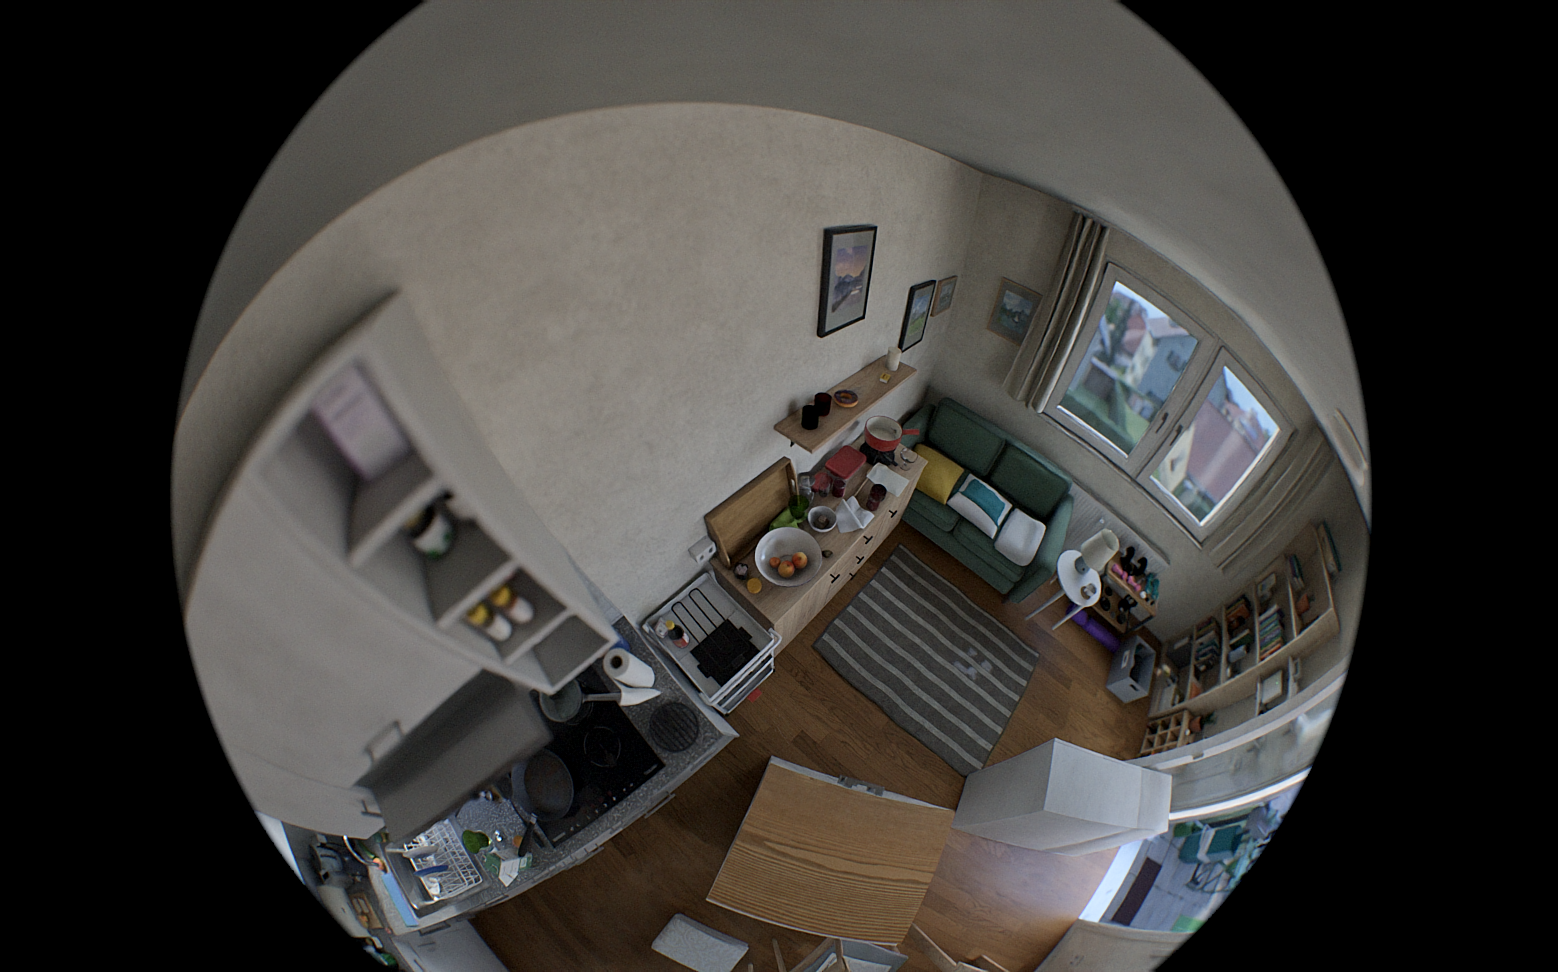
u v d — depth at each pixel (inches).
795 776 41.40
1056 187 29.84
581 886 42.25
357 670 9.27
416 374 10.80
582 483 33.95
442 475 11.19
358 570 9.06
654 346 31.38
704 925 39.74
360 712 9.50
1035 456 80.03
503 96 5.63
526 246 17.42
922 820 35.62
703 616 59.67
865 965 24.39
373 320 6.62
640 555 47.85
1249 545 33.70
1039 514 83.35
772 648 52.17
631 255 23.96
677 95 14.20
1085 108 4.38
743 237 30.30
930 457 92.29
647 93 12.45
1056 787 33.81
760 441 54.30
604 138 15.50
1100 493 76.52
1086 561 66.39
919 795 59.04
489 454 22.61
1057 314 59.80
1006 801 41.36
